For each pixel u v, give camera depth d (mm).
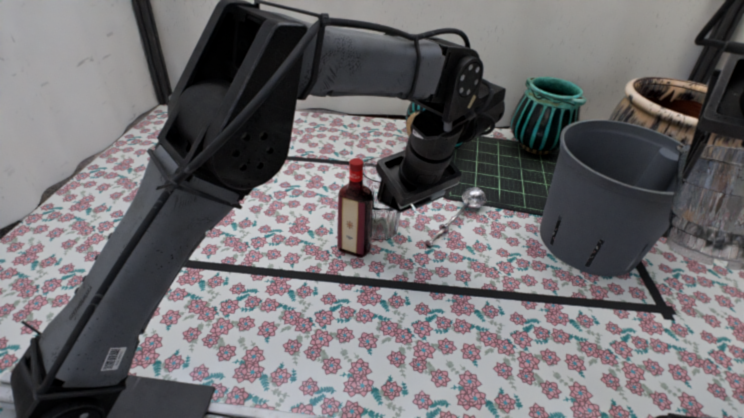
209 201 305
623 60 976
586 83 1013
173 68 1119
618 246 628
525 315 610
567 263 697
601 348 569
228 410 451
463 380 524
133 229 303
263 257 683
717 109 343
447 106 438
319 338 565
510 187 872
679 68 962
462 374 531
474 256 706
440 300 627
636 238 613
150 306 323
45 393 296
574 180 621
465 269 681
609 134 719
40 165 783
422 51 383
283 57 273
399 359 545
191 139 295
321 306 608
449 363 543
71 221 732
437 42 410
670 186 672
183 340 552
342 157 946
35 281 620
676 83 831
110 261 307
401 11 973
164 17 1036
